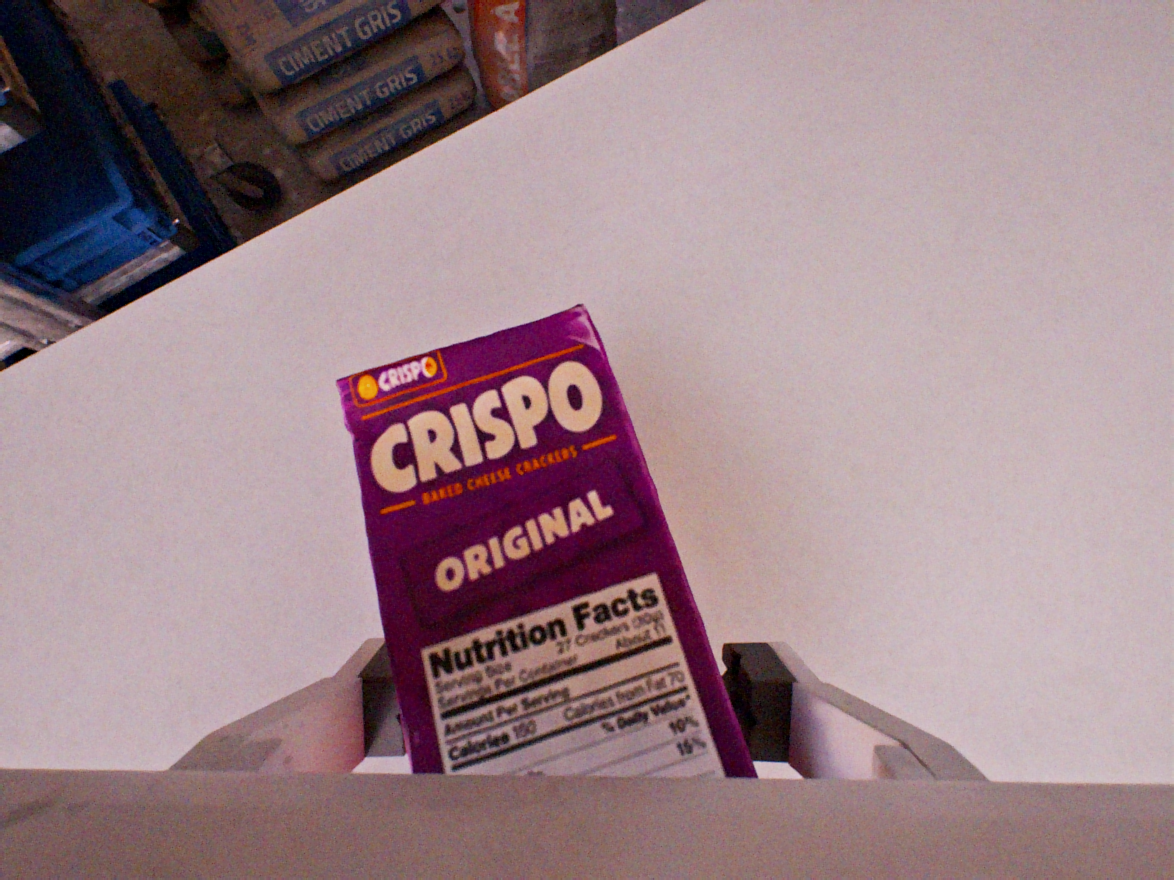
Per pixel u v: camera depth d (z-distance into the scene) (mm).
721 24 335
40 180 645
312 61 950
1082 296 268
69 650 236
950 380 258
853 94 313
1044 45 319
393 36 1032
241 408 268
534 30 1001
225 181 1077
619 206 296
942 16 329
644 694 79
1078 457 244
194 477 258
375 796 51
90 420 270
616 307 277
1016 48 319
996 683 218
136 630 238
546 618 82
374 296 285
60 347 283
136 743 224
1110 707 214
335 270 291
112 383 276
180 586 243
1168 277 270
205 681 230
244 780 53
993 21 326
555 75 1085
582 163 306
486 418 95
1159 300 266
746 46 328
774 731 86
